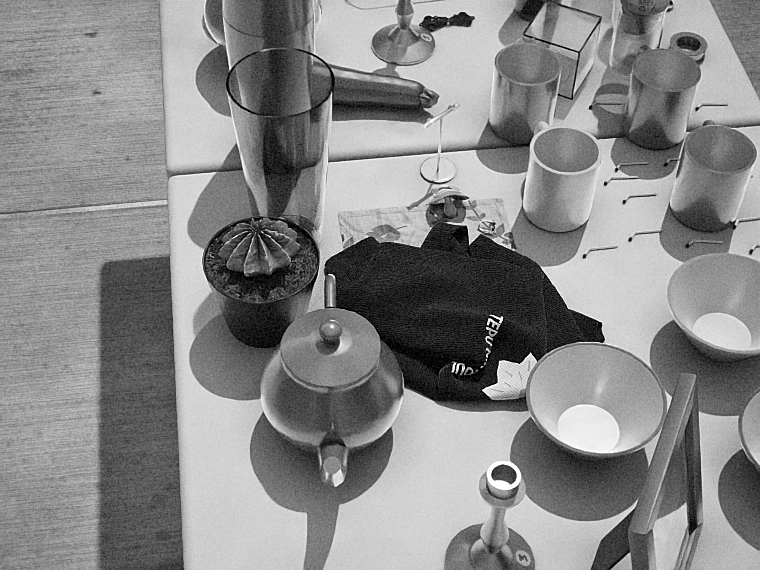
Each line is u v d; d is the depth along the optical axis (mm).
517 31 1700
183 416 1287
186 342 1347
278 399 1199
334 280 1278
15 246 2436
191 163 1526
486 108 1598
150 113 2689
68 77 2761
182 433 1274
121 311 2335
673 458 1025
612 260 1433
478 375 1307
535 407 1236
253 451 1259
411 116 1586
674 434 1028
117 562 2002
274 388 1204
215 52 1661
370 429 1200
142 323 2317
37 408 2191
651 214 1481
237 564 1178
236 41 1385
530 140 1549
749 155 1428
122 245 2442
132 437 2155
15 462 2119
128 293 2364
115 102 2711
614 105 1605
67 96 2721
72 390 2217
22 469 2111
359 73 1571
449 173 1514
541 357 1300
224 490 1230
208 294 1391
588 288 1405
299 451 1260
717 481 1245
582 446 1261
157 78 2764
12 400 2201
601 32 1701
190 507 1217
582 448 1259
